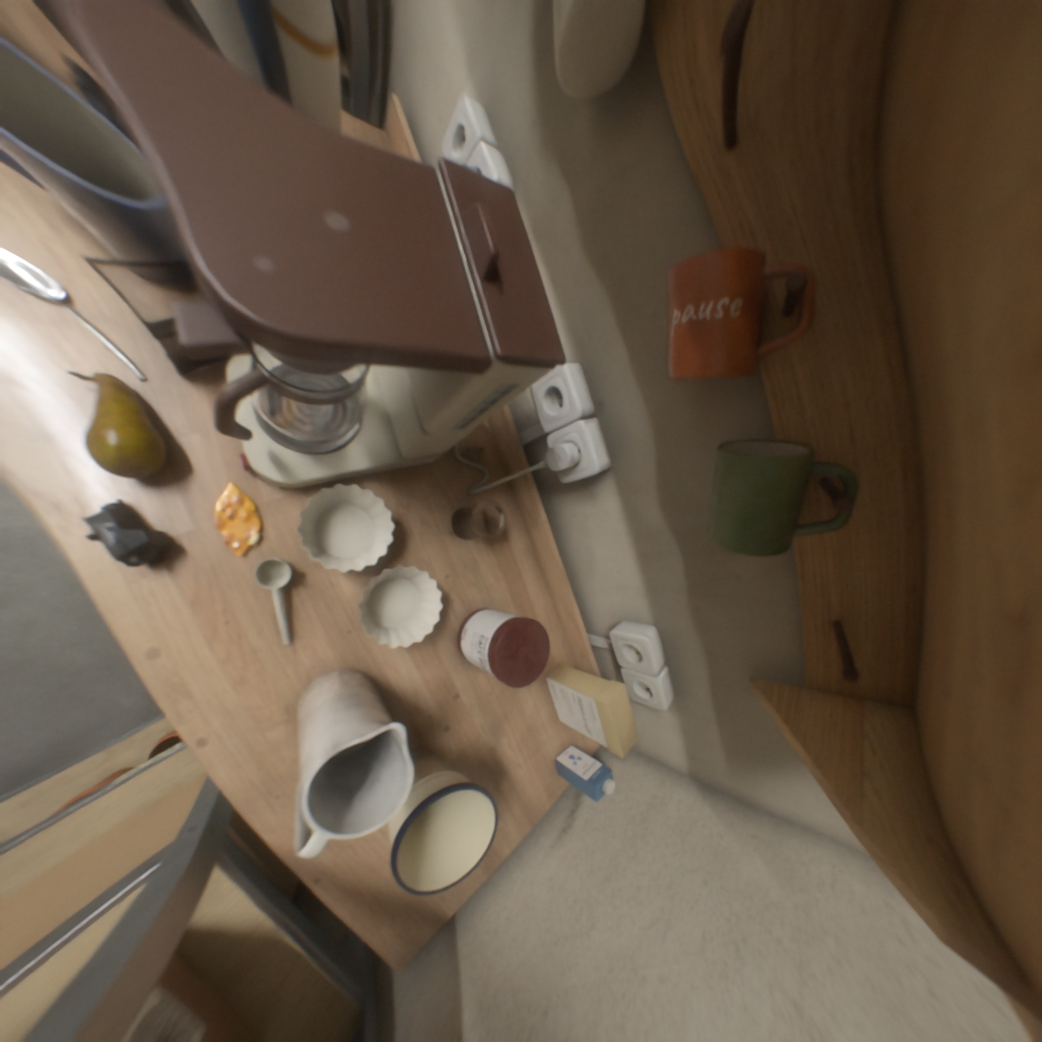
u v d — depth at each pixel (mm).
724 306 198
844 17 150
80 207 204
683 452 360
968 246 95
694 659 463
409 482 462
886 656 254
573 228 337
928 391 150
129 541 226
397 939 366
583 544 550
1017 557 91
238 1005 268
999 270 84
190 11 211
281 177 123
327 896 322
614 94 238
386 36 397
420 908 396
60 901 320
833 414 230
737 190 206
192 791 415
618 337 360
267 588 319
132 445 220
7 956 298
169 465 274
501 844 507
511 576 574
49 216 226
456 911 452
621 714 496
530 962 360
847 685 291
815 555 280
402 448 404
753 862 393
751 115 180
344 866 342
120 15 98
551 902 435
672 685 518
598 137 266
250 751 301
